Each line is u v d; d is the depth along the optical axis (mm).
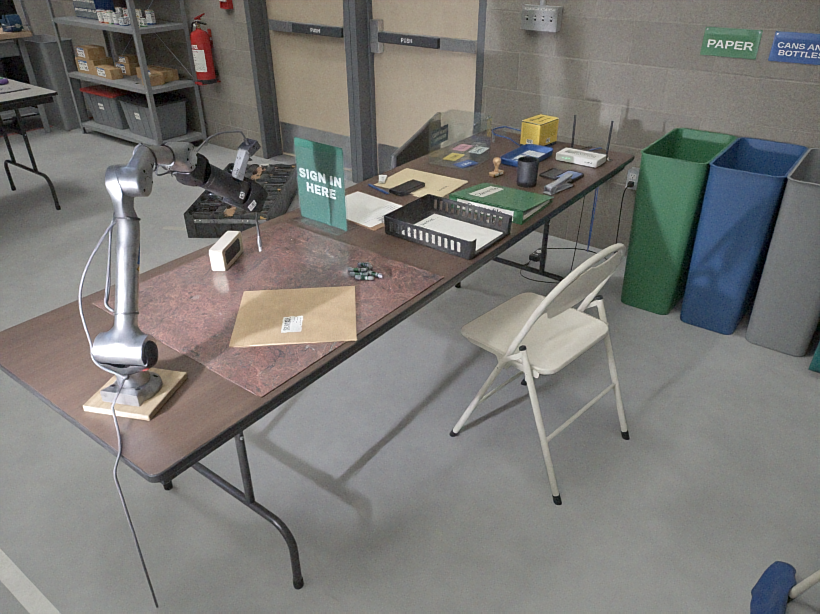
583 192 2488
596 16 3231
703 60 3021
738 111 3019
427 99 4235
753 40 2867
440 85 4130
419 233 2045
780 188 2567
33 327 1651
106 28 4997
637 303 3145
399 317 1702
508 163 2740
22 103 3914
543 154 2859
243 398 1396
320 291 1790
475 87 3808
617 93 3321
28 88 4086
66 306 1742
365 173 4680
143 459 1238
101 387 1433
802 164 2746
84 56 5503
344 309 1705
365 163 4646
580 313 2258
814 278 2611
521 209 2188
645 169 2836
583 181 2568
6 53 5473
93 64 5472
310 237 2114
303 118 5013
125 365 1377
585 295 2017
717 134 3068
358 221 2225
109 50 5878
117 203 1315
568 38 3359
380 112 4521
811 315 2681
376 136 4628
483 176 2628
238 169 1675
